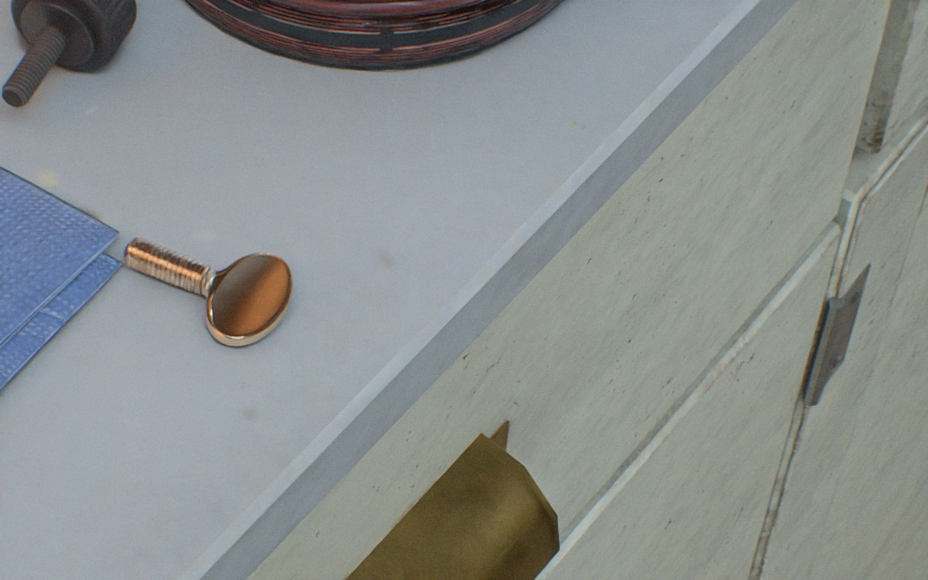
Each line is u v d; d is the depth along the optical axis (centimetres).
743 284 67.2
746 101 59.0
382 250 46.7
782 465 83.7
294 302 45.8
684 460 71.7
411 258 46.6
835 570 102.4
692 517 76.3
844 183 70.9
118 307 45.6
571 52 50.1
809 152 66.0
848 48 64.1
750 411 75.5
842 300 76.5
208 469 43.5
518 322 53.4
